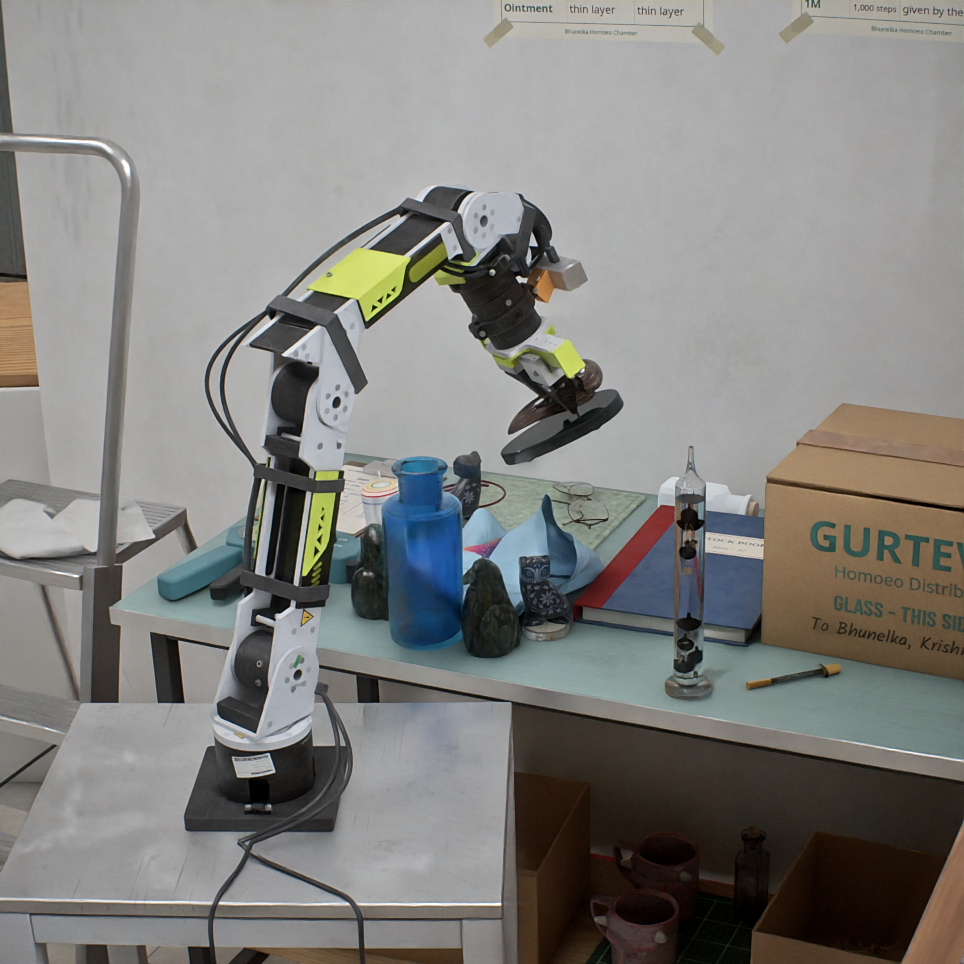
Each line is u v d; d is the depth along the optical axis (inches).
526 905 96.39
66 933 65.82
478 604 82.46
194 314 109.43
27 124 109.83
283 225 104.84
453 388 103.90
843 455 82.79
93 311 112.46
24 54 108.22
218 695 70.55
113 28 105.06
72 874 66.79
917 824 101.19
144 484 115.35
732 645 83.56
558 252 98.47
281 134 102.90
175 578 88.87
